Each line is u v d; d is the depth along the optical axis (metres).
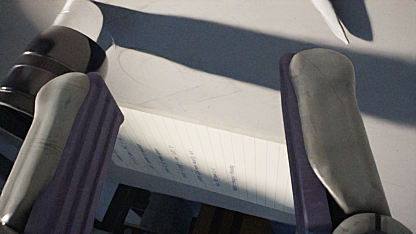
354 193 0.056
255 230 2.237
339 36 0.249
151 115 0.434
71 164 0.071
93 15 0.301
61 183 0.068
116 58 0.365
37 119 0.078
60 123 0.075
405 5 0.220
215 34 0.291
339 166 0.059
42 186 0.067
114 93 0.429
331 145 0.061
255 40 0.283
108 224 0.970
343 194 0.056
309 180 0.059
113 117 0.089
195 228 2.315
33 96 0.258
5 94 0.256
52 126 0.075
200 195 0.656
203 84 0.356
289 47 0.278
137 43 0.334
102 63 0.297
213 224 2.090
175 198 2.598
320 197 0.057
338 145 0.061
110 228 0.963
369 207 0.055
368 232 0.052
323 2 0.226
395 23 0.233
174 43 0.317
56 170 0.069
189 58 0.328
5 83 0.266
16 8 0.347
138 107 0.436
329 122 0.064
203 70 0.337
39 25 0.359
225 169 0.503
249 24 0.271
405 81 0.272
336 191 0.057
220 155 0.469
